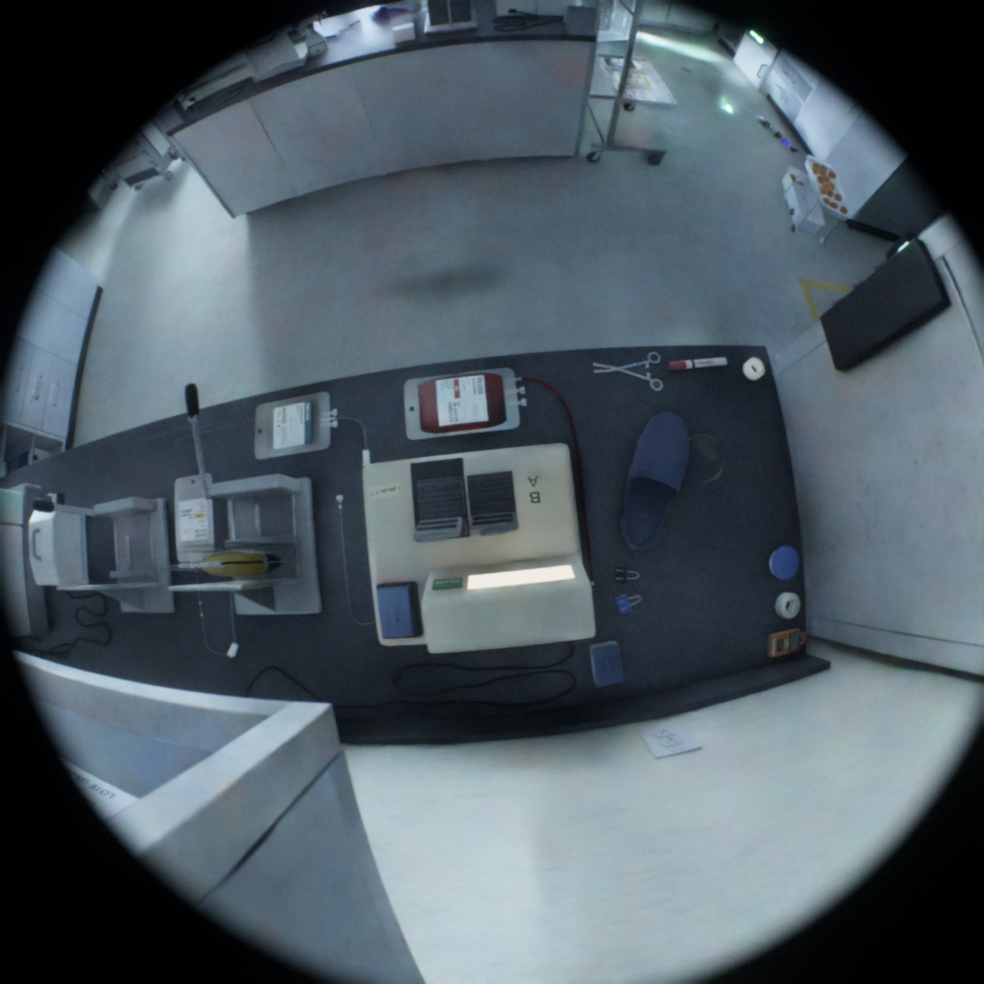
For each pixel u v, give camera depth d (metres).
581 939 0.242
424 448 0.893
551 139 1.733
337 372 1.844
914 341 0.529
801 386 0.931
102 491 0.886
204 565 0.627
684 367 0.896
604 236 1.914
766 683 0.745
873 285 0.571
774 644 0.832
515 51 1.165
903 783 0.296
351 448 0.893
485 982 0.194
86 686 0.132
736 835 0.347
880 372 0.643
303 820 0.103
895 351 0.587
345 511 0.880
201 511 0.875
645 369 0.909
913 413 0.570
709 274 1.896
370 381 0.908
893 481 0.650
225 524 0.878
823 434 0.872
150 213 2.000
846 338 0.694
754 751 0.527
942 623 0.505
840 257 1.931
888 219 1.732
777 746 0.519
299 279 1.898
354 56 1.060
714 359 0.897
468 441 0.894
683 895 0.275
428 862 0.380
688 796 0.459
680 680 0.844
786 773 0.438
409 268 1.896
